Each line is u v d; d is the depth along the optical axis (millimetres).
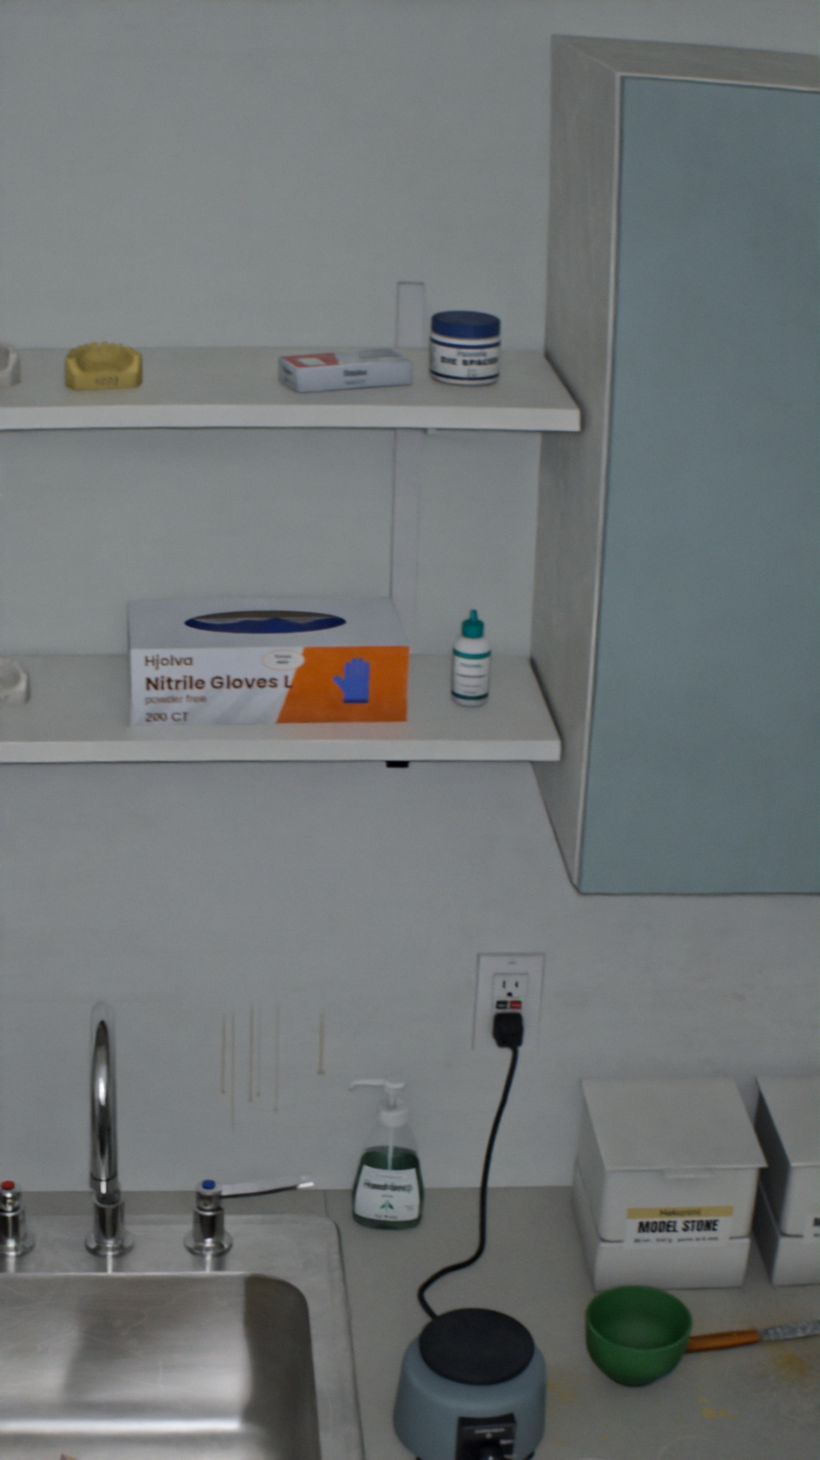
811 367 1703
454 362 1878
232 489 2093
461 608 2146
